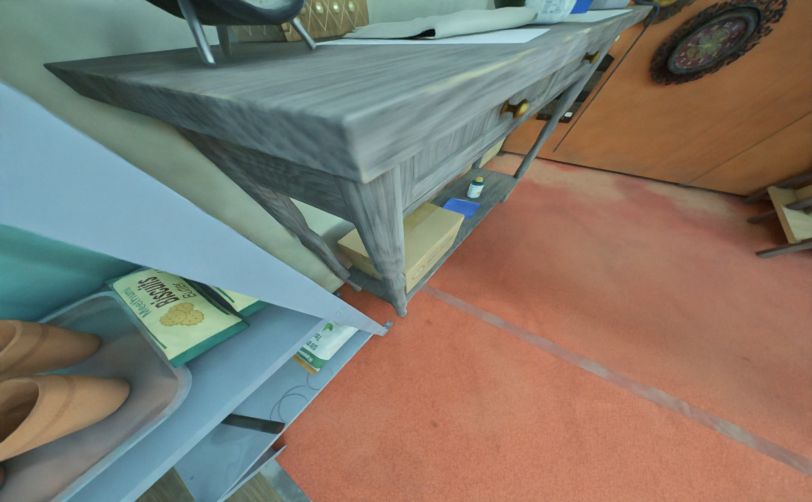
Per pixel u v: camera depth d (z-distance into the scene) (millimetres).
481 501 464
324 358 464
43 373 198
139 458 158
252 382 189
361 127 52
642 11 382
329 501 473
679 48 797
